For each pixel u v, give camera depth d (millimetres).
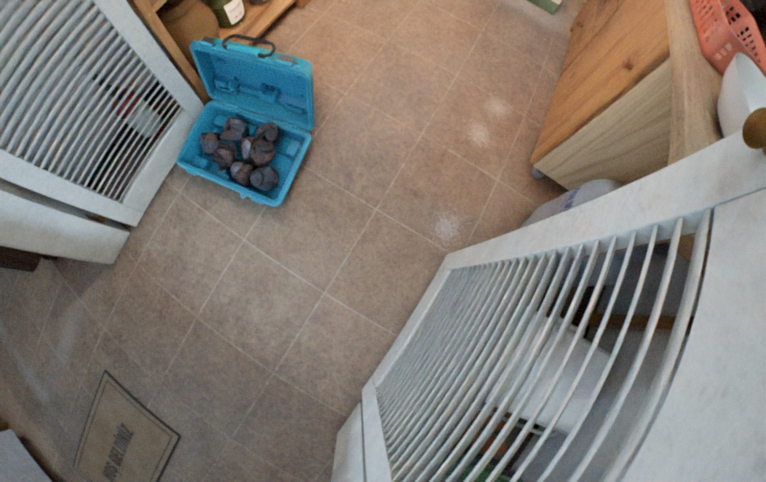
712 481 52
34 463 676
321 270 1077
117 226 1034
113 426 872
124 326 996
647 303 734
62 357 935
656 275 751
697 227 182
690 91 314
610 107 648
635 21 595
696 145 290
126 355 967
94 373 933
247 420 933
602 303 961
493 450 258
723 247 130
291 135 1112
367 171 1166
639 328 681
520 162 1188
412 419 479
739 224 121
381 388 794
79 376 921
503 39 1347
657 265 767
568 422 643
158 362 970
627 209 274
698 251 157
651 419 475
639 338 690
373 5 1377
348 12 1362
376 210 1132
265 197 1029
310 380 981
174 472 848
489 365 394
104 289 1028
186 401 938
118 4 575
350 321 1036
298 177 1157
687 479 67
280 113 1072
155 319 1012
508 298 482
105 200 872
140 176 996
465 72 1287
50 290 1008
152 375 955
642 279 208
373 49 1305
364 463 559
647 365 601
